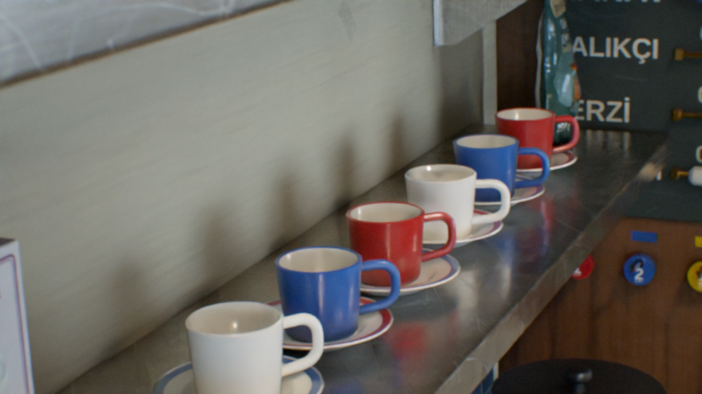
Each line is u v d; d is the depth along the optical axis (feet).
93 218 3.103
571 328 5.643
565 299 5.620
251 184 3.791
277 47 3.868
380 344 3.214
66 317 3.038
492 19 4.918
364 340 3.114
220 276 3.671
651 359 5.536
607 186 4.470
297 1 3.960
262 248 3.883
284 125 3.948
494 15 4.911
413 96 4.863
